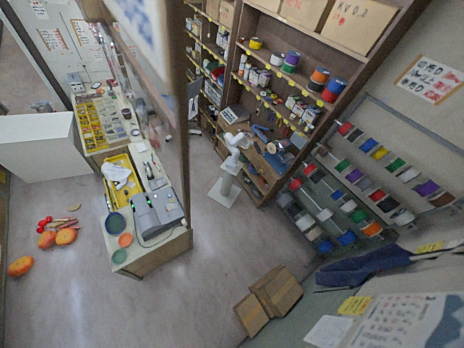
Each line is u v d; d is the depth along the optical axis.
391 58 1.109
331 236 2.009
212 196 2.538
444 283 0.750
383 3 0.930
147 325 1.634
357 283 1.167
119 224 1.409
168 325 1.656
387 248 1.032
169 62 0.430
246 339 1.625
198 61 2.684
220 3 1.820
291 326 1.293
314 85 1.370
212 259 2.052
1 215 1.914
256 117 2.362
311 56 1.500
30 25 1.878
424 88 1.037
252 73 2.033
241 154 2.569
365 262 1.195
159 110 0.769
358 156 1.472
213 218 2.354
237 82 2.267
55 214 2.091
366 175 1.471
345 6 1.027
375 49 0.983
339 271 1.336
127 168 1.869
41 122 2.013
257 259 2.126
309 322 1.180
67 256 1.861
